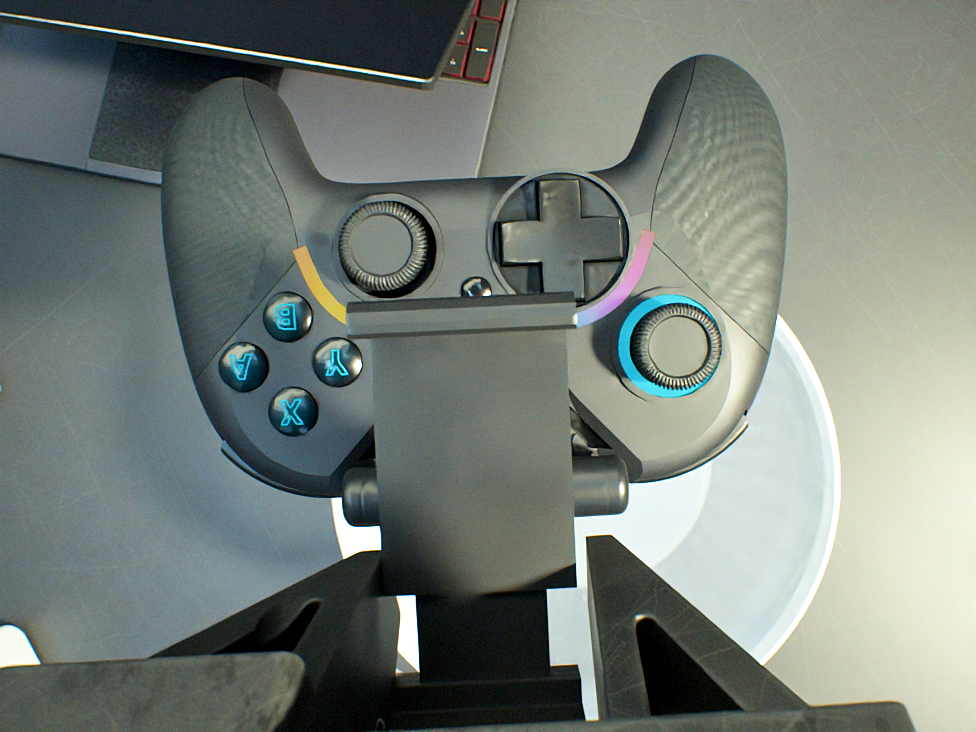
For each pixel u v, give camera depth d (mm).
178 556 536
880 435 494
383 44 385
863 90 512
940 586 484
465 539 119
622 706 98
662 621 108
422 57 380
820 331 503
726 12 525
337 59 377
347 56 379
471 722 115
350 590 109
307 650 92
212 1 404
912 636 484
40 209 566
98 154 545
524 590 121
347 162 525
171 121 541
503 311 100
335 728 89
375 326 100
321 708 84
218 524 535
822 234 507
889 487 492
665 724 69
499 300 101
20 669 79
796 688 488
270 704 74
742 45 522
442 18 399
